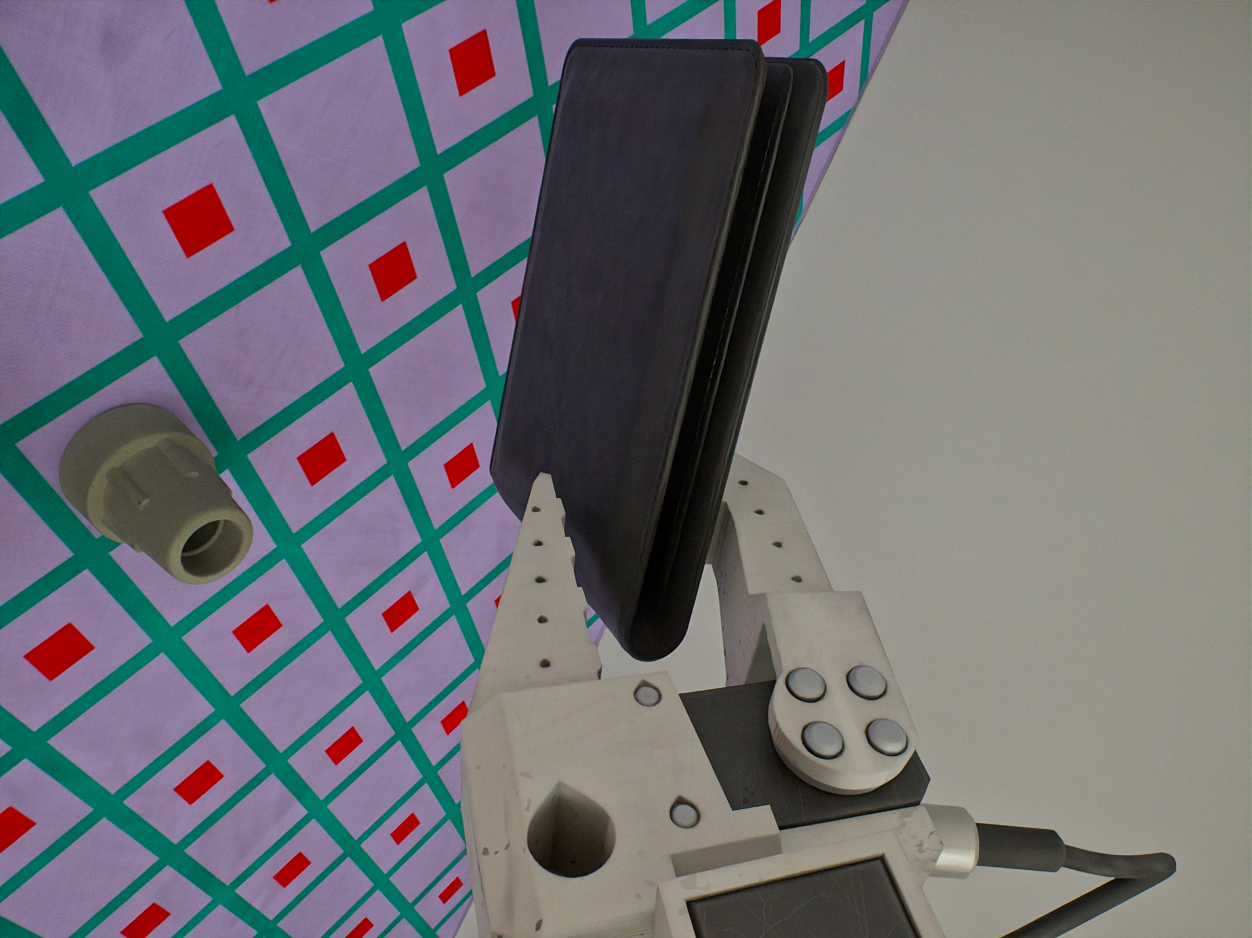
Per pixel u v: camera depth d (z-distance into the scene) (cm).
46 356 27.5
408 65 31.4
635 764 14.4
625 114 19.7
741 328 18.4
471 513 45.3
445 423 41.0
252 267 30.8
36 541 30.0
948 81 50.0
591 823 14.3
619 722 14.9
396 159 32.8
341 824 49.9
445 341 38.6
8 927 36.8
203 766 40.3
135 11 24.9
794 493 54.1
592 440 20.3
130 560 32.8
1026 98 47.9
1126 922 44.7
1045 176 47.4
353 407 36.8
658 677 15.6
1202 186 43.7
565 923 12.6
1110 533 45.4
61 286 26.8
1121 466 45.2
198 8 25.9
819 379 53.5
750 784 14.8
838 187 53.1
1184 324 44.0
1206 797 43.1
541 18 34.4
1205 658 43.2
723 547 20.5
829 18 47.0
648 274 18.5
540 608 17.4
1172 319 44.3
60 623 32.0
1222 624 42.9
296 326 33.1
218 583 36.1
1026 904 47.0
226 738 40.5
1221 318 43.2
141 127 26.3
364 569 41.7
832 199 53.3
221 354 31.5
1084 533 46.0
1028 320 47.6
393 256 34.7
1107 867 15.8
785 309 54.7
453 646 49.5
